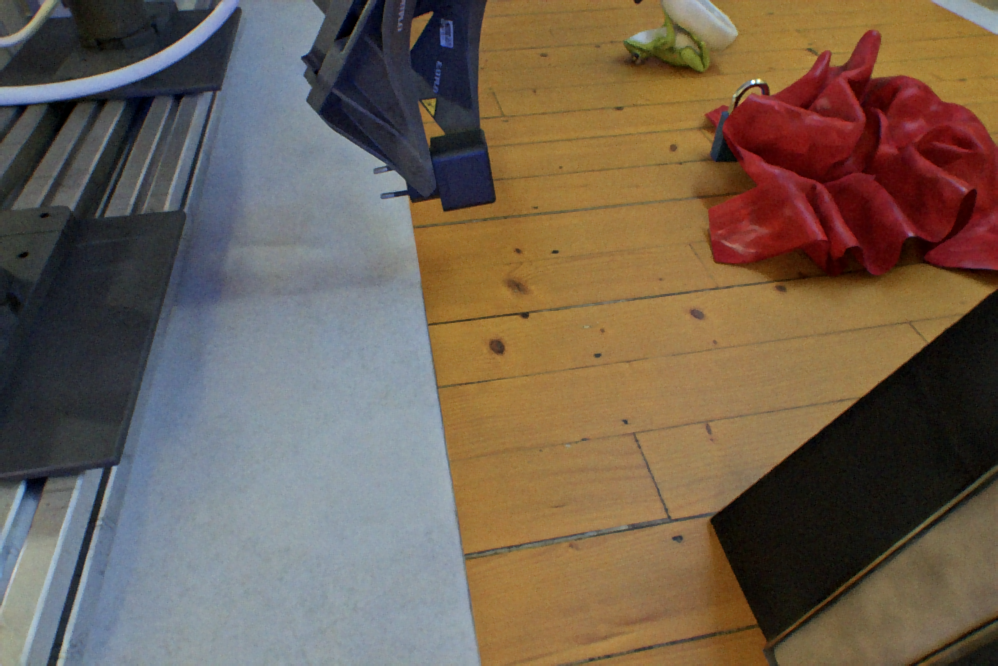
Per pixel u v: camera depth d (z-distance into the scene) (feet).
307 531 0.998
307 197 1.657
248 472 1.072
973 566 0.581
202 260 1.471
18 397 0.991
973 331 0.589
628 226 1.566
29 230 1.243
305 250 1.500
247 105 2.023
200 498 1.037
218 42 1.999
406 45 1.059
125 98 1.765
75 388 1.005
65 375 1.024
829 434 0.763
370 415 1.159
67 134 1.618
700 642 0.879
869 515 0.706
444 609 0.915
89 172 1.495
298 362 1.249
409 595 0.928
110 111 1.708
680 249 1.502
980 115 1.998
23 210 1.291
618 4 2.690
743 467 1.079
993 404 0.570
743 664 0.859
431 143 1.262
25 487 0.907
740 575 0.930
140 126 1.837
